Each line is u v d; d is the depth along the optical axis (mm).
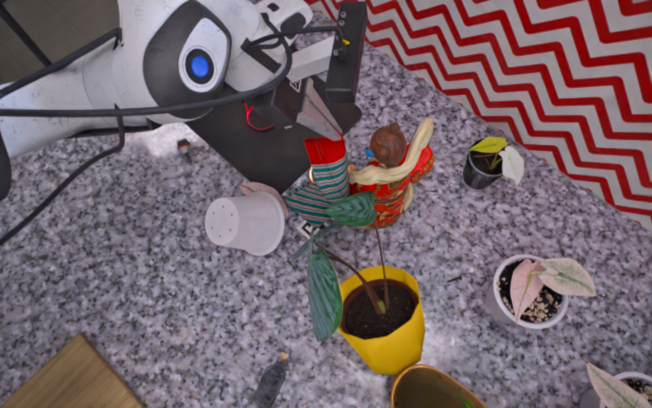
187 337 853
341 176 738
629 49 695
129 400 792
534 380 818
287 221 951
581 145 898
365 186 747
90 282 898
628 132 802
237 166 1002
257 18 478
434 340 849
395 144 655
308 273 689
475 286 891
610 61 730
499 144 857
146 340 851
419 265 910
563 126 896
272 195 895
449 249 923
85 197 976
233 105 1071
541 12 753
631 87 737
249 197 861
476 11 844
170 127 1050
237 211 798
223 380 821
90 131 468
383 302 772
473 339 849
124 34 398
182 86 396
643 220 925
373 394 810
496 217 952
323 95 1082
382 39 1097
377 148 659
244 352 841
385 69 1118
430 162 761
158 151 1023
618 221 947
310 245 680
